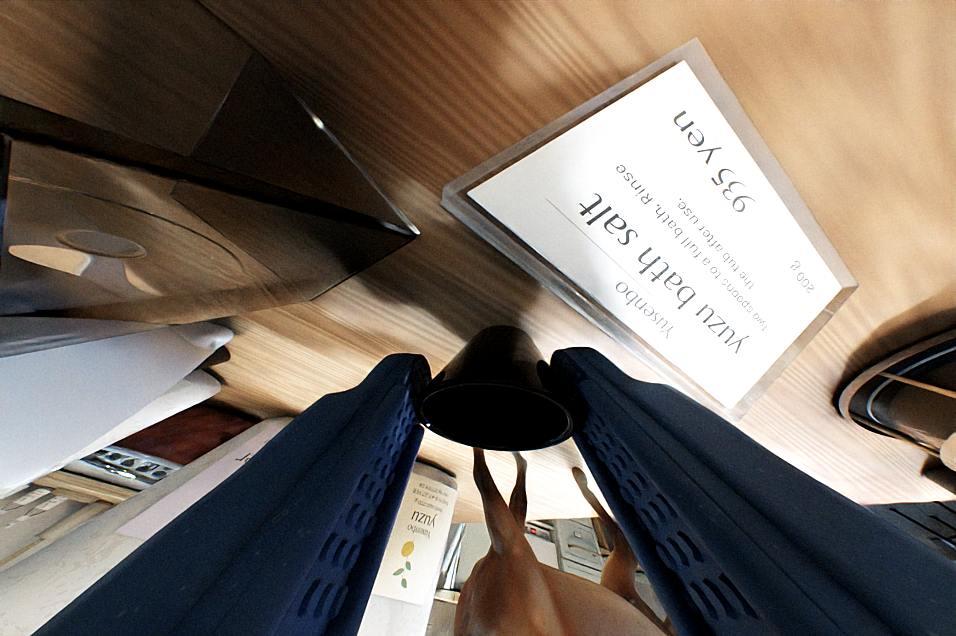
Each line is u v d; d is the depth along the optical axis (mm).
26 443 54
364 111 62
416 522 159
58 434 58
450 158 66
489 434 64
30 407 54
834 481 135
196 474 129
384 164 69
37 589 87
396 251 86
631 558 120
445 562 980
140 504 113
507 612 65
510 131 60
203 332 110
